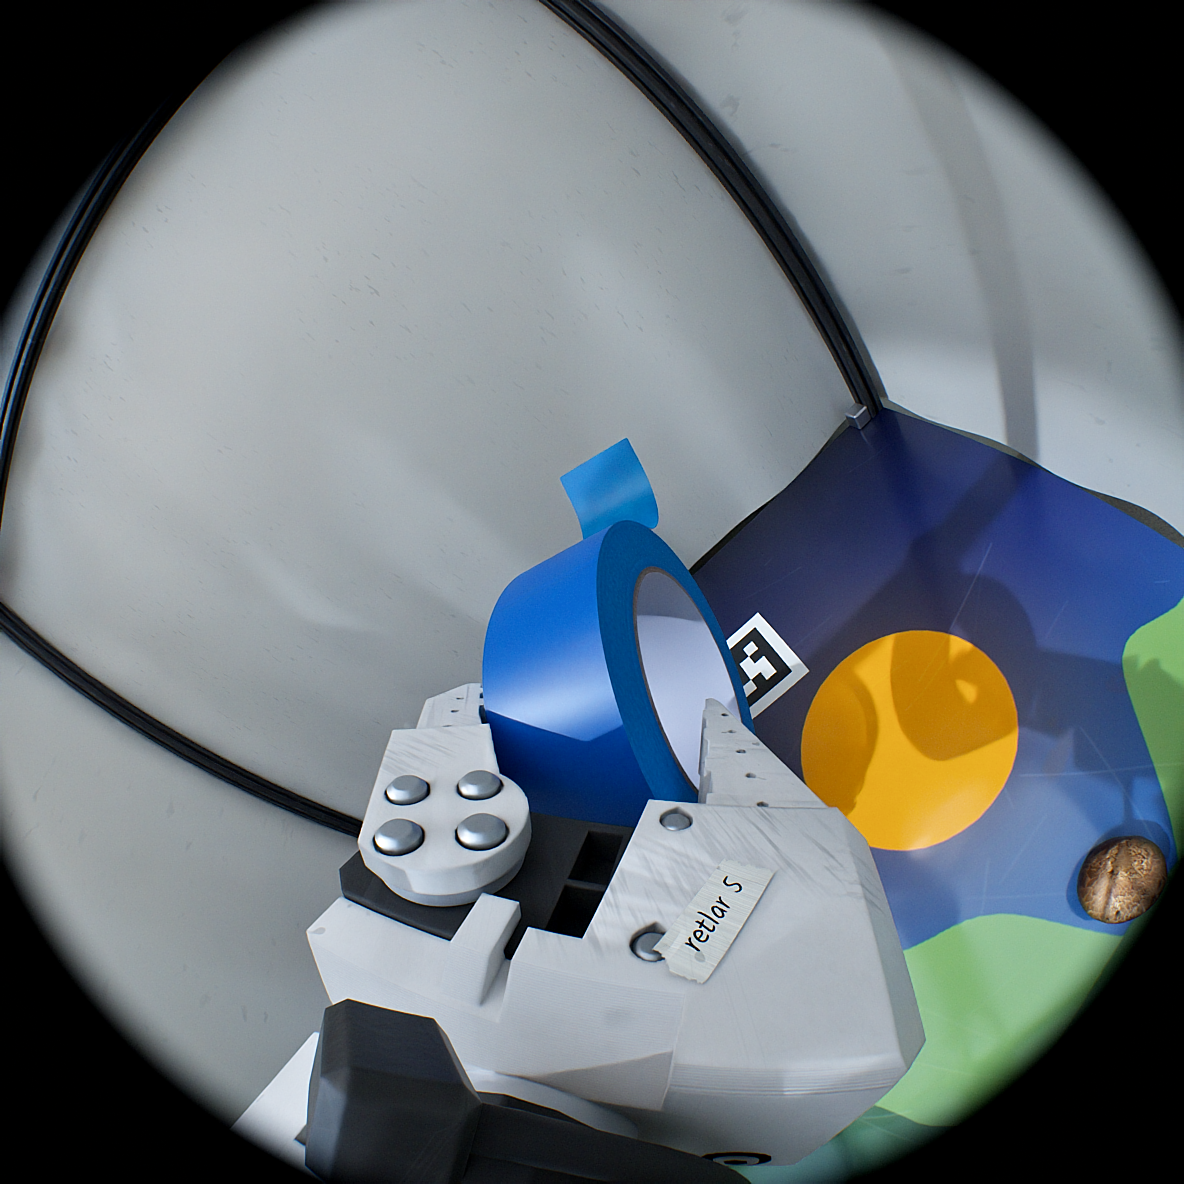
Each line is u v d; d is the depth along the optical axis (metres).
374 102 0.188
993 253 0.155
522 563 0.414
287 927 0.370
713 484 0.430
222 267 0.220
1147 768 0.112
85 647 0.322
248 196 0.200
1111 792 0.124
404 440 0.334
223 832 0.392
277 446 0.308
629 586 0.121
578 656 0.098
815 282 0.316
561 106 0.223
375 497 0.352
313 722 0.457
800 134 0.190
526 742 0.101
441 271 0.281
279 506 0.334
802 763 0.280
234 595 0.360
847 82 0.128
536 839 0.057
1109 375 0.134
